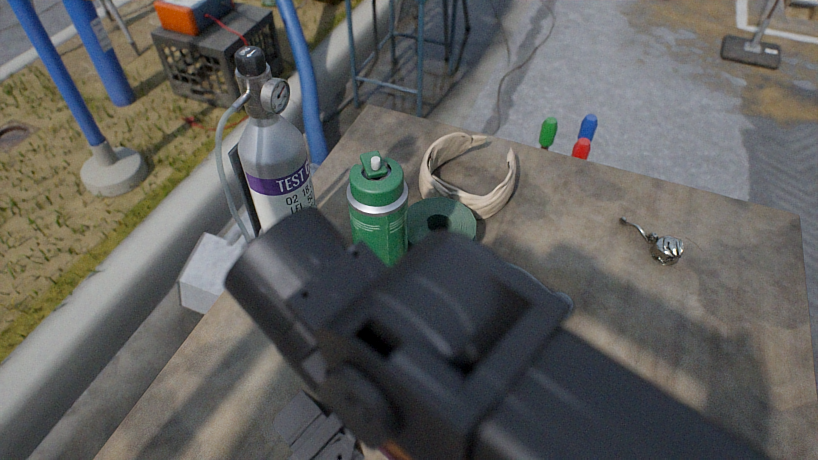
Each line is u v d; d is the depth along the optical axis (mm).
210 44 1956
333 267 241
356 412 191
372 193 548
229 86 2049
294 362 248
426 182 815
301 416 356
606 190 853
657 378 642
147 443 591
